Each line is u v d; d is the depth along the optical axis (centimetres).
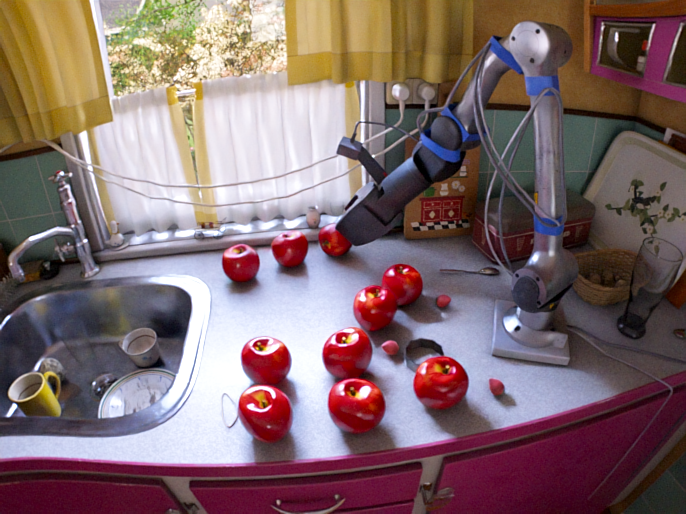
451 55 71.6
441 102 82.7
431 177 72.6
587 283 70.3
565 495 77.3
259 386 52.2
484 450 57.5
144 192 91.0
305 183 95.0
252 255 80.9
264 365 56.5
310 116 86.4
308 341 68.9
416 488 59.1
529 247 86.6
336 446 51.7
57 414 67.1
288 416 50.1
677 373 56.5
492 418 54.3
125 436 50.9
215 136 86.2
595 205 95.6
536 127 52.2
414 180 73.9
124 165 85.1
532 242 86.2
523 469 62.6
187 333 70.1
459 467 57.3
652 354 60.7
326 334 70.3
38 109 64.3
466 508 68.3
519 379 60.1
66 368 79.6
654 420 65.3
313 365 64.3
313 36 68.3
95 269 86.6
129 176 87.3
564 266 58.9
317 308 76.2
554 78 47.2
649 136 87.4
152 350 79.4
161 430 52.6
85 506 54.8
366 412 49.5
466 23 68.9
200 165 86.9
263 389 51.6
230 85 79.3
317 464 50.1
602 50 70.6
